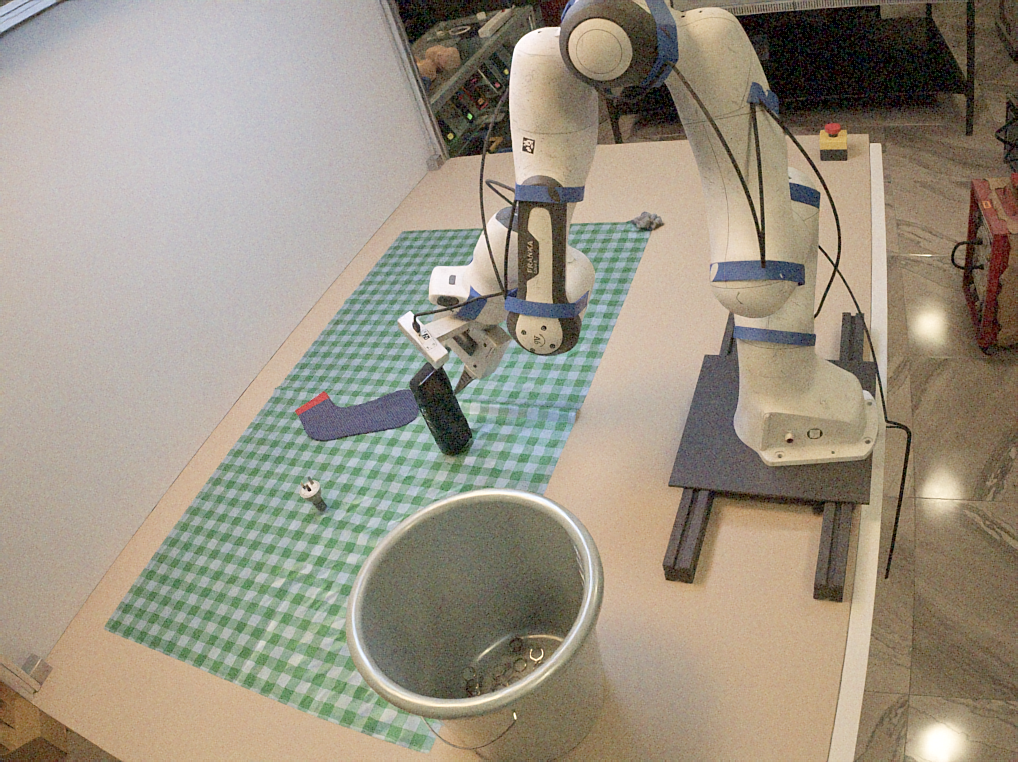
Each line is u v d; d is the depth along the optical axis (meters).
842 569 0.921
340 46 1.909
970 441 2.017
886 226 2.891
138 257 1.406
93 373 1.327
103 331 1.343
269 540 1.310
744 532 1.058
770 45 4.091
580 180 0.919
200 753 1.007
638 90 4.024
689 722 0.871
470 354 1.186
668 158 1.973
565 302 0.978
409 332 1.092
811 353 1.005
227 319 1.635
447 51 2.752
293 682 1.069
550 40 0.828
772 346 0.976
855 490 0.998
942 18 4.453
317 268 1.899
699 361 1.354
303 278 1.854
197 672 1.125
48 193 1.210
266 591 1.220
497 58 3.259
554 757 0.866
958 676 1.538
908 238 2.795
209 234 1.570
